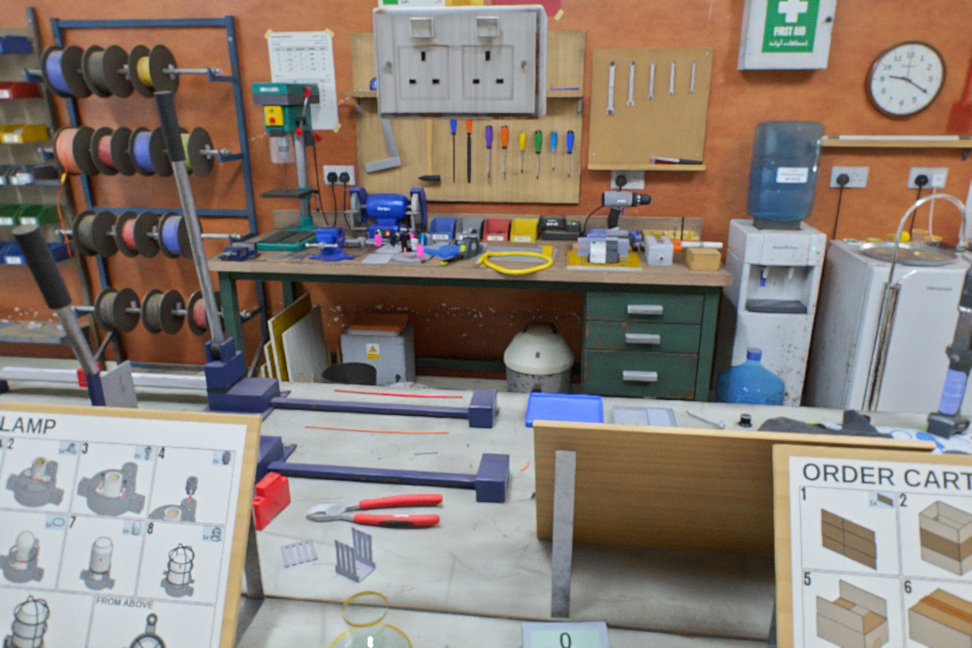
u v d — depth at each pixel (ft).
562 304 10.817
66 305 3.035
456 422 4.646
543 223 10.002
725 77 9.481
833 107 9.437
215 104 10.468
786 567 2.382
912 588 2.325
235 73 10.157
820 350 10.014
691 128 9.701
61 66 9.431
